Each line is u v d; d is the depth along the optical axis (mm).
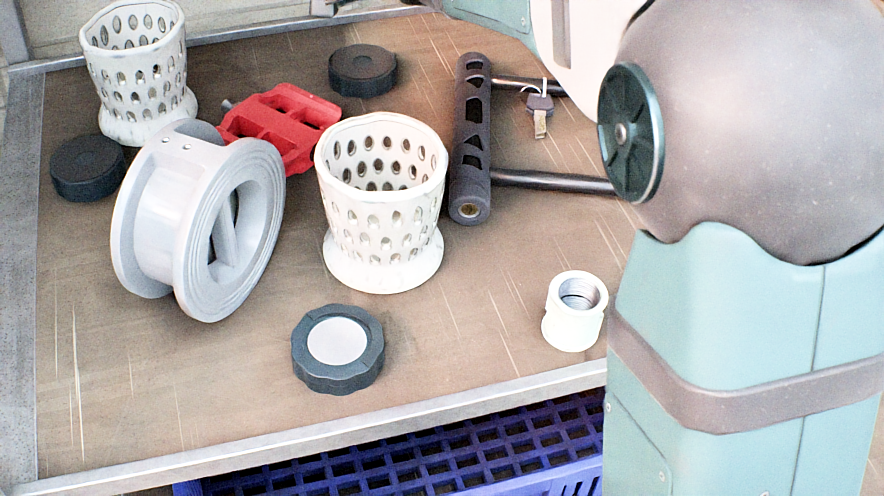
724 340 245
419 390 647
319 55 932
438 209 682
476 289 716
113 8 799
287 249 737
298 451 609
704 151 228
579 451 1196
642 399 291
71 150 777
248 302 696
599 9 286
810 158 219
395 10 985
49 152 811
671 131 233
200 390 637
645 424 291
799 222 229
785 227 231
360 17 979
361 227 656
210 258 670
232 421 620
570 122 871
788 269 239
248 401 633
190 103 842
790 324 247
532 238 758
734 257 235
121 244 603
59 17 968
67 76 896
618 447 316
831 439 271
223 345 666
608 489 332
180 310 687
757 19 221
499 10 395
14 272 705
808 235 232
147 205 607
